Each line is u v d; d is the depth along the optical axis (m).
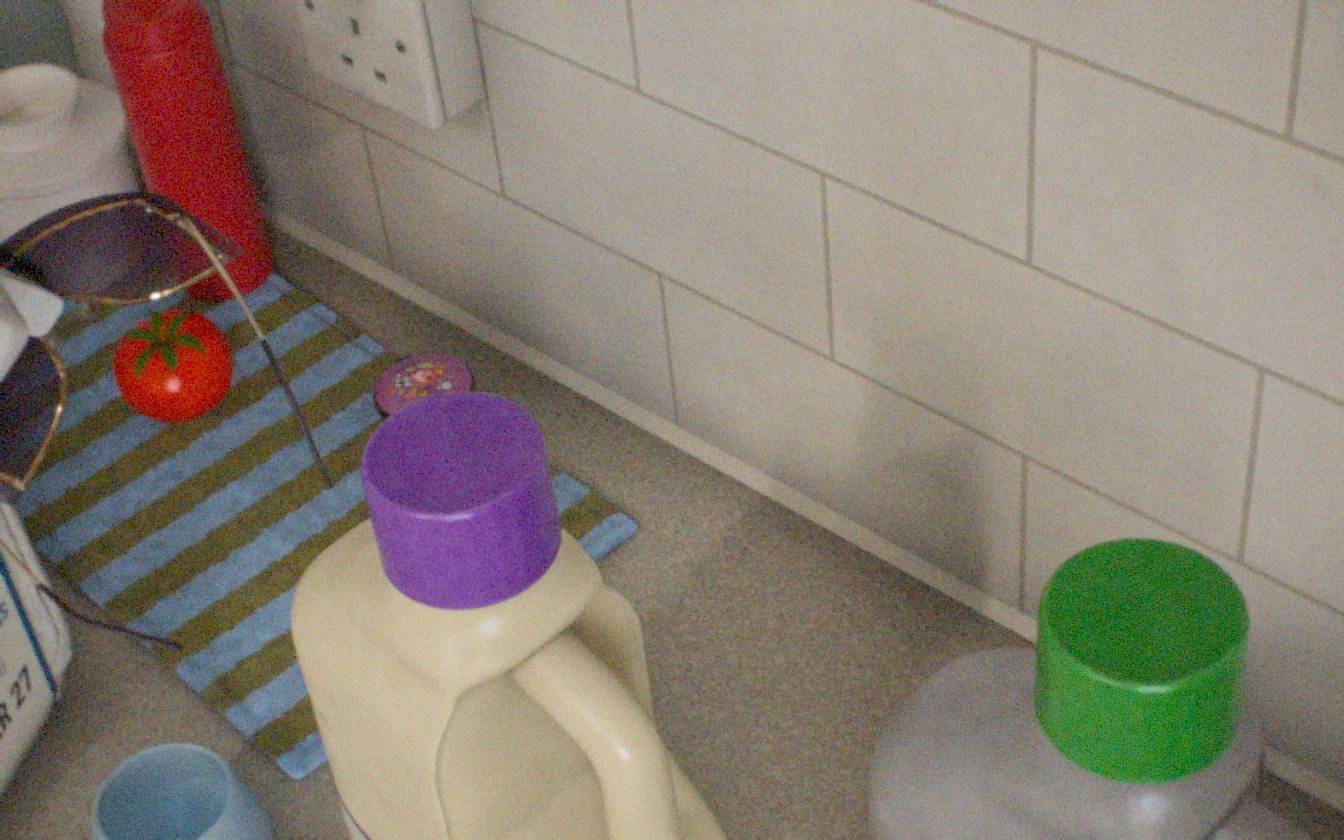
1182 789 0.647
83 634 1.061
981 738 0.686
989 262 0.895
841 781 0.960
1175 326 0.844
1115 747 0.633
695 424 1.106
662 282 1.057
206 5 1.199
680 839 0.754
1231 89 0.763
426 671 0.725
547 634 0.725
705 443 1.108
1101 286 0.859
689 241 1.024
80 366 1.194
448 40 1.034
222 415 1.156
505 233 1.126
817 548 1.059
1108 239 0.843
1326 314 0.791
